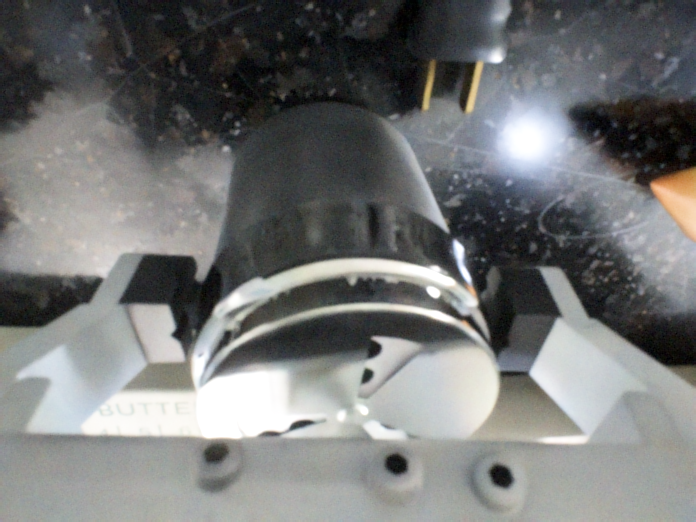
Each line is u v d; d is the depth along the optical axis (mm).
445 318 76
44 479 52
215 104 134
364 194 95
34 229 154
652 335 230
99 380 87
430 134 147
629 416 72
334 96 136
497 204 168
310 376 81
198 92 131
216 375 78
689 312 221
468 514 52
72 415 76
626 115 151
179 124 137
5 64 122
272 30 123
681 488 56
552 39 132
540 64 137
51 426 70
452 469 56
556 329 90
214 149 143
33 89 126
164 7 117
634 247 189
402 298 74
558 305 92
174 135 138
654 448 61
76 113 131
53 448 56
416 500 53
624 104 148
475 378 87
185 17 119
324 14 122
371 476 53
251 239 88
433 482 54
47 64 123
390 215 89
